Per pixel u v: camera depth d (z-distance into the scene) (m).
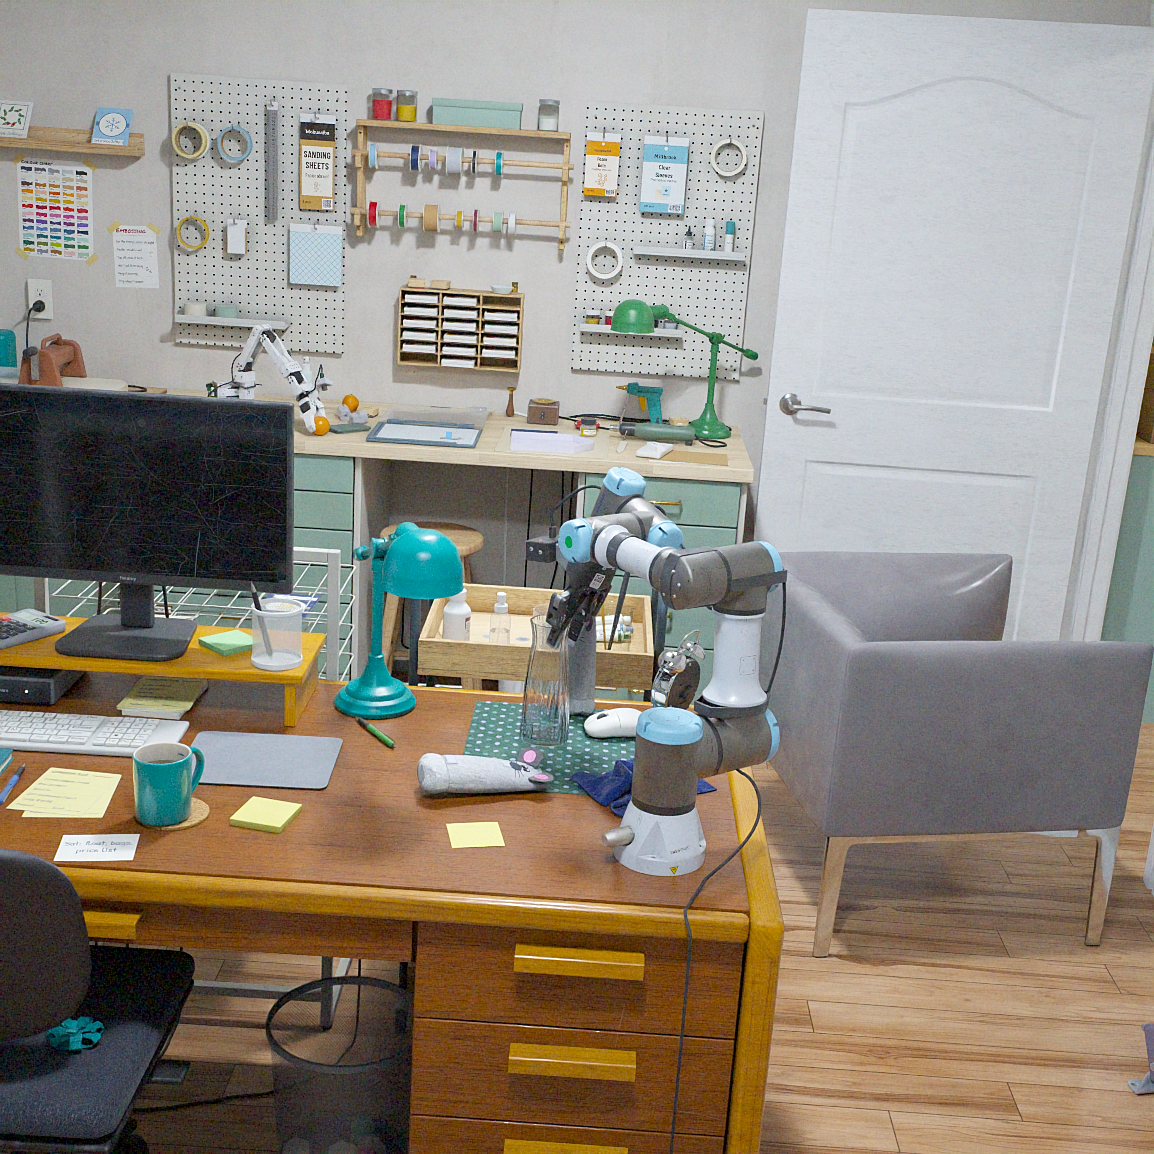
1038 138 4.121
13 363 4.449
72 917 1.864
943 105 4.112
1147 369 4.329
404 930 2.002
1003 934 3.438
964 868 3.735
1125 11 4.181
